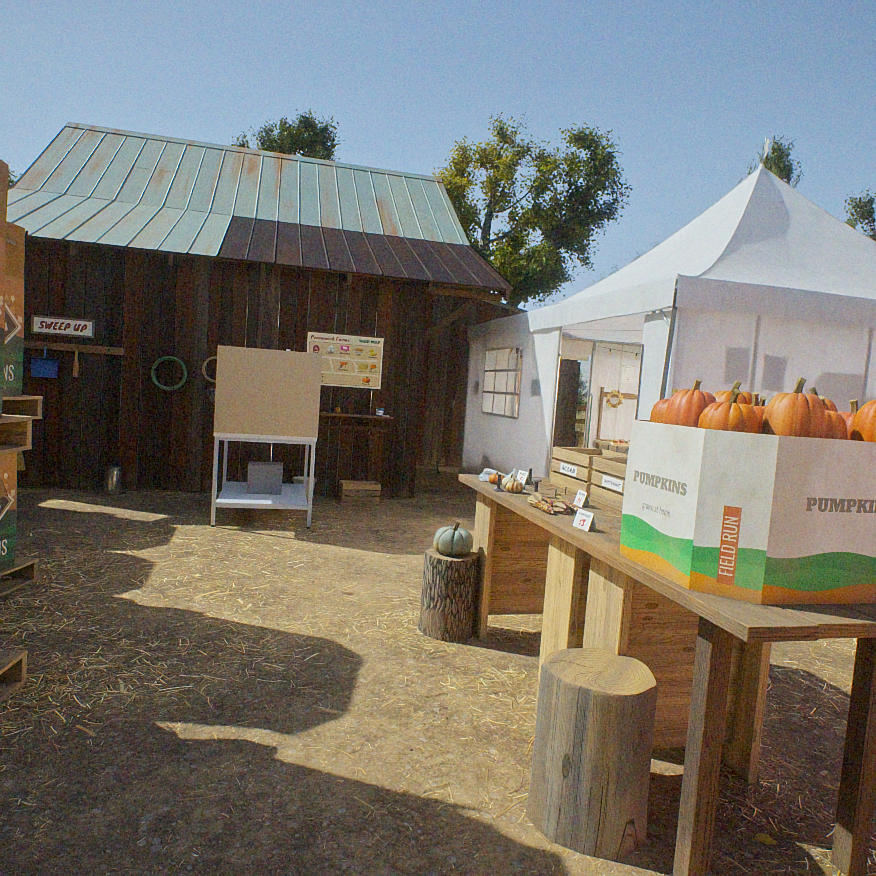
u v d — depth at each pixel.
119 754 2.452
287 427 6.198
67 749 2.460
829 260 7.470
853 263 7.516
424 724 2.827
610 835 2.078
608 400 11.097
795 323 5.436
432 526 6.856
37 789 2.219
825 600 1.840
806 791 2.531
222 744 2.566
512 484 3.456
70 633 3.509
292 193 10.447
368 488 7.912
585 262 39.083
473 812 2.262
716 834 2.238
